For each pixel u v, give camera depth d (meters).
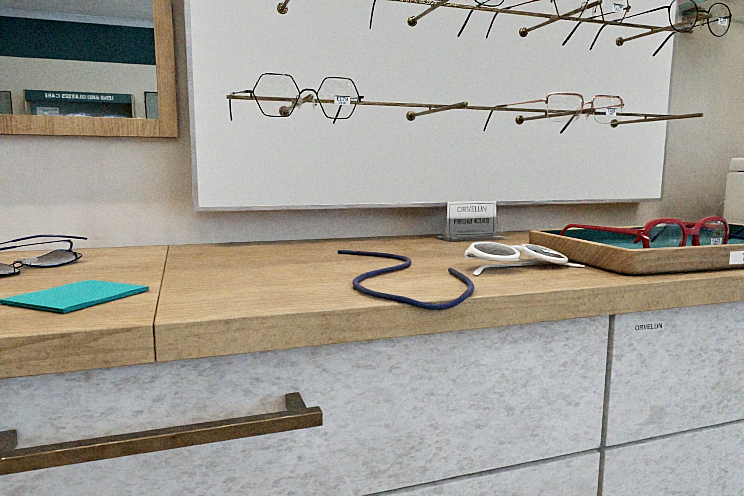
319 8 0.746
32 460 0.360
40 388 0.395
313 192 0.779
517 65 0.858
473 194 0.865
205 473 0.445
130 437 0.382
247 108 0.734
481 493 0.539
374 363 0.481
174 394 0.428
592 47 0.899
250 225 0.807
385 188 0.815
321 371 0.465
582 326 0.551
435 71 0.814
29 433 0.397
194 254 0.688
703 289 0.558
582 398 0.565
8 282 0.520
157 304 0.447
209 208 0.735
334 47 0.760
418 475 0.512
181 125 0.757
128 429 0.420
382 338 0.447
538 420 0.550
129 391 0.416
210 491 0.448
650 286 0.534
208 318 0.400
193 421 0.435
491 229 0.855
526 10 0.850
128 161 0.741
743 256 0.598
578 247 0.628
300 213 0.829
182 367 0.427
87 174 0.727
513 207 0.951
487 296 0.475
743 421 0.656
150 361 0.389
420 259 0.658
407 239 0.838
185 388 0.430
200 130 0.718
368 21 0.771
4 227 0.704
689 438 0.626
